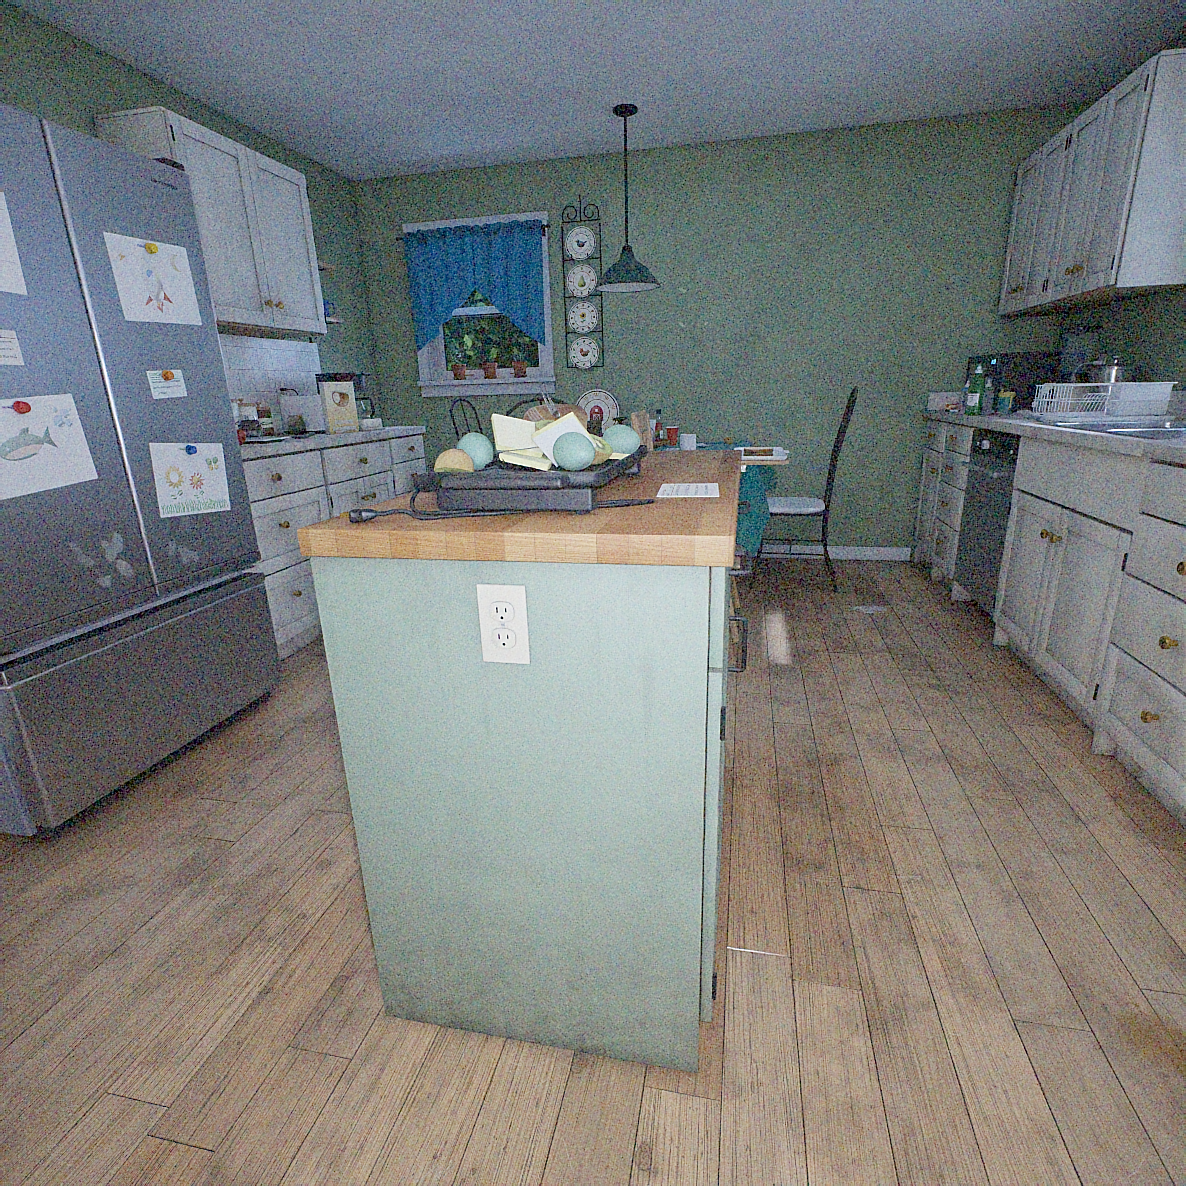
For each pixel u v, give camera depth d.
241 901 1.512
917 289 3.745
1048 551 2.312
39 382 1.610
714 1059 1.124
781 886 1.506
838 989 1.246
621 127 3.496
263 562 2.664
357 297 4.316
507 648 0.928
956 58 2.858
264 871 1.606
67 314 1.670
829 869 1.555
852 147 3.609
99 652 1.788
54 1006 1.262
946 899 1.454
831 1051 1.131
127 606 1.864
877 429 4.007
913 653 2.769
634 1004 1.084
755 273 3.893
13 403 1.554
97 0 2.259
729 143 3.725
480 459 1.049
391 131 3.454
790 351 3.979
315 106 3.131
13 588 1.570
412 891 1.113
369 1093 1.086
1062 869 1.533
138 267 1.858
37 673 1.635
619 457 1.166
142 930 1.438
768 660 2.745
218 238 2.763
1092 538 2.026
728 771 1.962
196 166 2.641
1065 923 1.380
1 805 1.700
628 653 0.896
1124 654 1.814
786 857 1.598
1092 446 1.997
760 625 3.146
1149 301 2.846
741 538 3.228
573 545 0.845
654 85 3.023
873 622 3.138
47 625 1.650
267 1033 1.195
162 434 1.955
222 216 2.780
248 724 2.338
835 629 3.065
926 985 1.249
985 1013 1.190
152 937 1.418
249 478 2.571
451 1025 1.191
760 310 3.946
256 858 1.653
